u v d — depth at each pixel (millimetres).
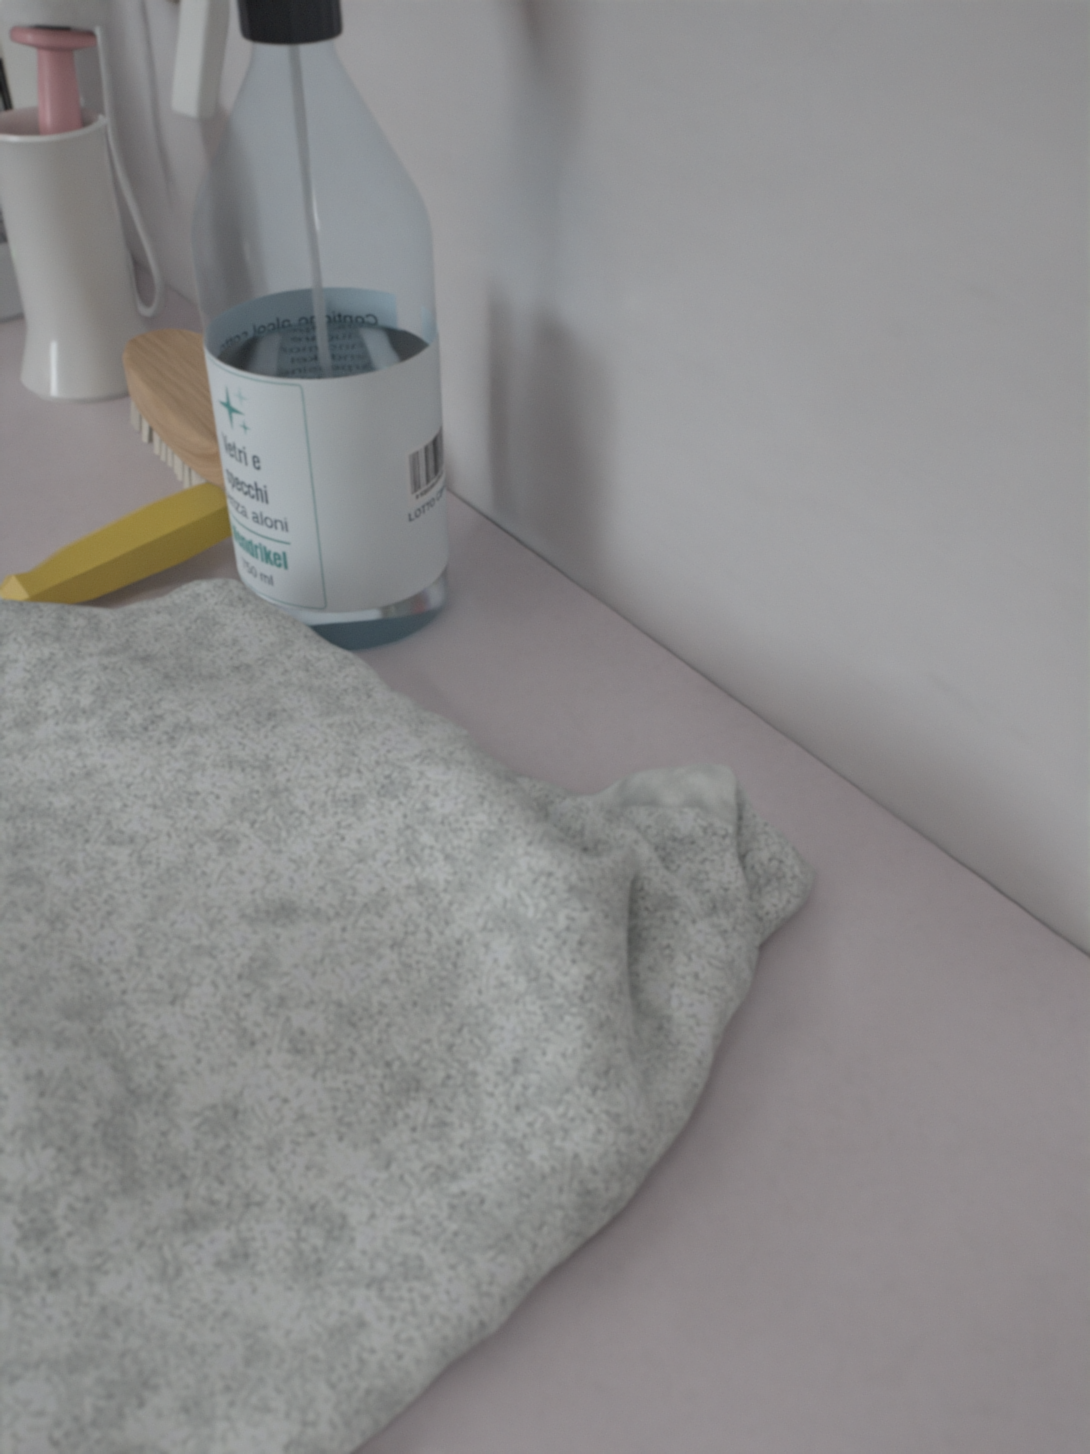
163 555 563
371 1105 344
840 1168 360
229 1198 327
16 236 668
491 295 554
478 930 366
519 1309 330
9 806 400
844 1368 319
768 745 494
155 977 351
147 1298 310
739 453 467
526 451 575
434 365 495
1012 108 339
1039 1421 310
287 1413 291
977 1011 401
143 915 366
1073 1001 404
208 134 713
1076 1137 368
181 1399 287
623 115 453
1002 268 358
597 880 361
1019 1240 344
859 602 446
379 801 392
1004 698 410
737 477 472
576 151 479
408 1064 351
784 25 387
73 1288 307
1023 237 350
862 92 373
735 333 448
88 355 696
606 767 485
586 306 506
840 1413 311
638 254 472
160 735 415
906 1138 367
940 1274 337
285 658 460
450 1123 344
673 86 430
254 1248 322
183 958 355
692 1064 360
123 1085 331
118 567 554
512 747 493
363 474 490
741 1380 317
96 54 795
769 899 410
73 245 667
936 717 436
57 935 356
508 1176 332
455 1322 310
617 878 365
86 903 367
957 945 421
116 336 701
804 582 464
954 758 436
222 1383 293
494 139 515
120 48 764
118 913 366
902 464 410
